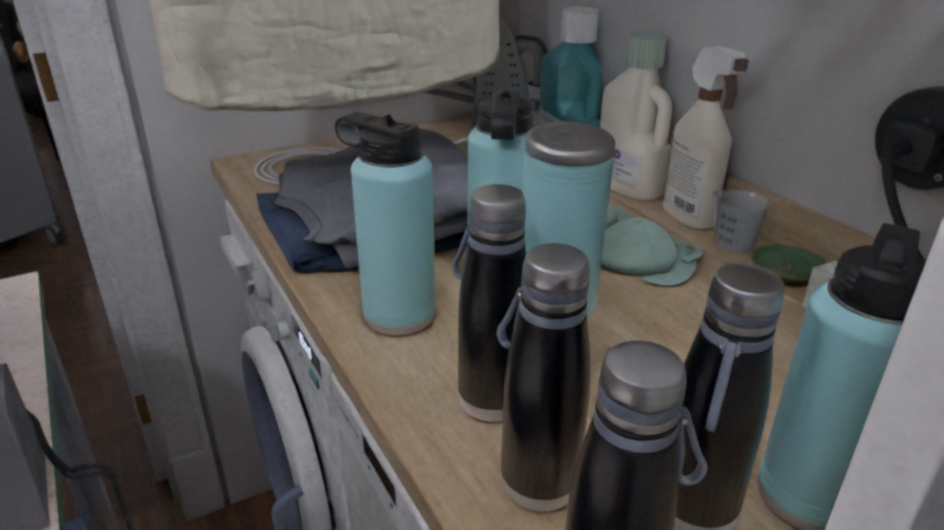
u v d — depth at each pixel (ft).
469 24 3.252
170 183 4.419
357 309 2.985
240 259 4.227
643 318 2.944
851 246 3.159
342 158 3.732
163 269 4.627
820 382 1.798
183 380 5.090
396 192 2.496
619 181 4.005
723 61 3.281
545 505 2.029
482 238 2.075
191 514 5.621
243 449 5.611
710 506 1.897
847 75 3.045
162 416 5.135
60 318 8.106
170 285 4.699
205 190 4.547
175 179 4.423
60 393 4.097
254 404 4.826
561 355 1.786
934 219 2.866
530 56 5.109
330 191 3.609
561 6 4.658
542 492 2.000
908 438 0.528
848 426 1.794
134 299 4.647
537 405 1.851
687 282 3.200
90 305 8.346
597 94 4.113
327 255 3.252
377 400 2.484
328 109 4.714
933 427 0.509
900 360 0.519
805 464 1.911
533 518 2.044
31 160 9.097
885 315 1.666
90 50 3.901
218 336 5.058
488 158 2.793
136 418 6.672
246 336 4.265
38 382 3.101
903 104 2.762
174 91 2.776
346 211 3.424
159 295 4.719
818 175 3.283
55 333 7.850
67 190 11.216
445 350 2.741
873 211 3.088
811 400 1.837
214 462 5.512
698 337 1.772
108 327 7.959
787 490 1.985
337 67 3.026
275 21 2.826
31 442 2.507
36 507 2.388
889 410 0.537
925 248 2.927
